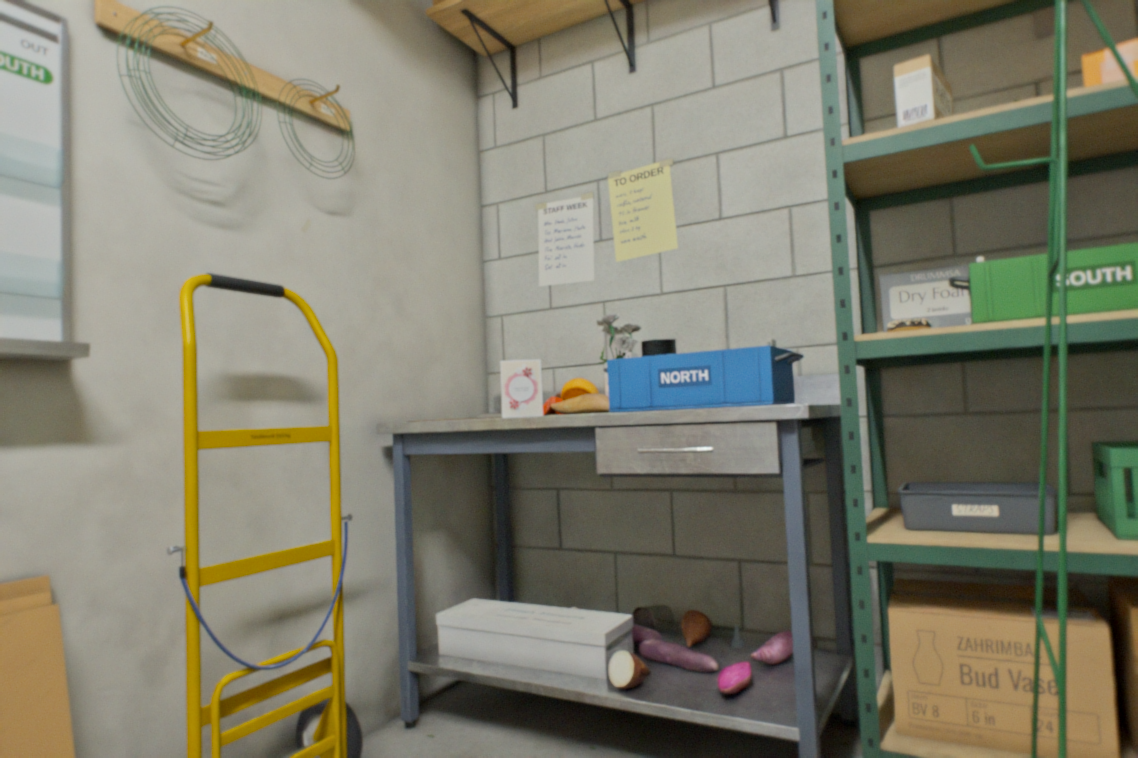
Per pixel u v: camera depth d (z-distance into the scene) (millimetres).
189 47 1582
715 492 2098
